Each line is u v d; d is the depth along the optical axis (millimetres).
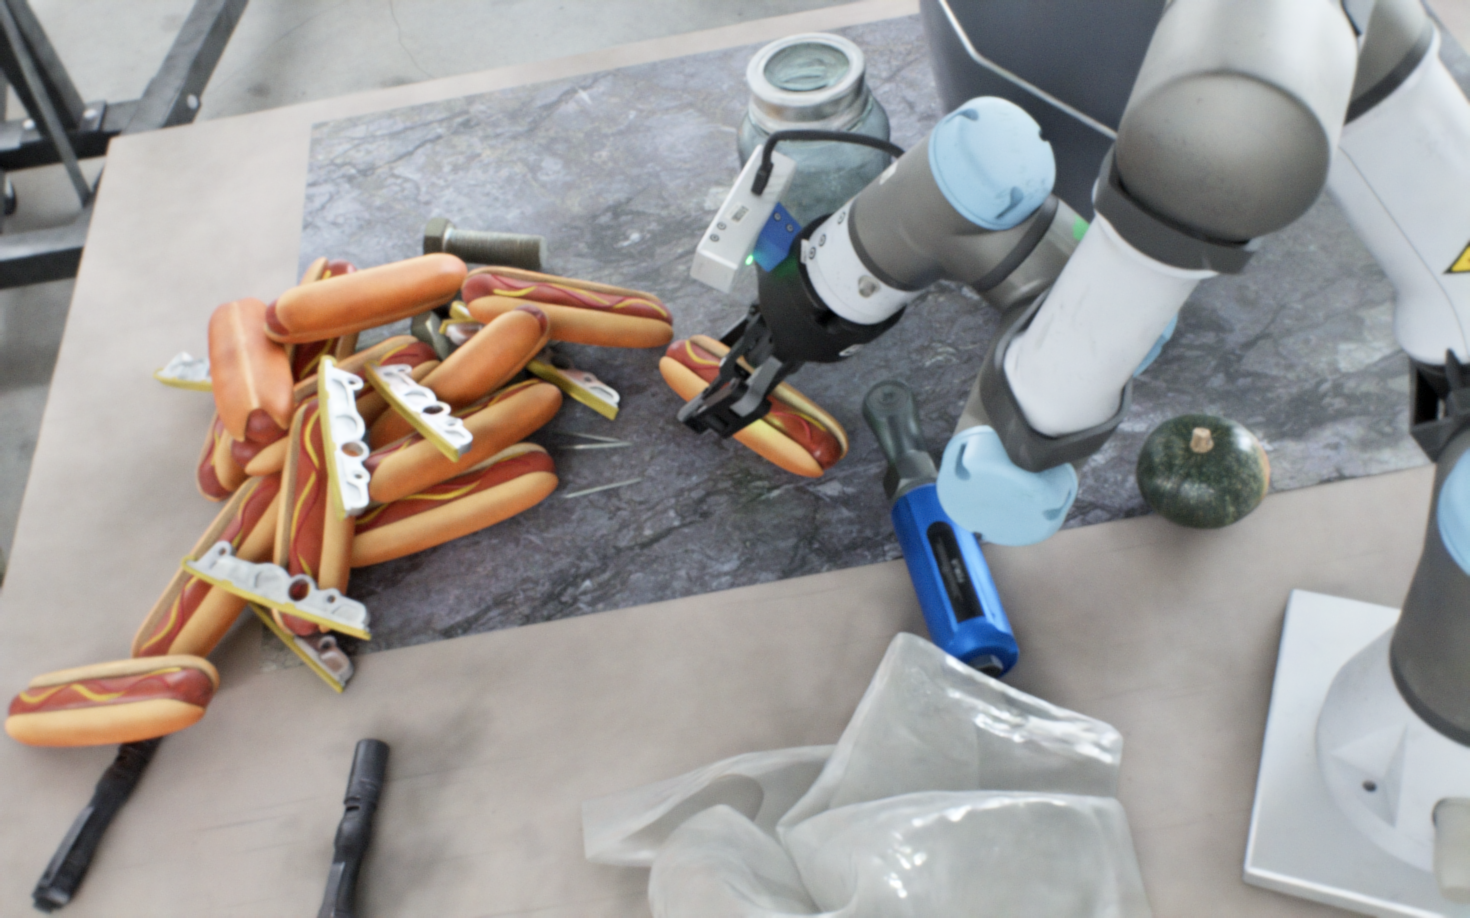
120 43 2918
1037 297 749
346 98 1272
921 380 978
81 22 2988
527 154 1188
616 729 837
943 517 847
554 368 987
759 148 854
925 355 992
